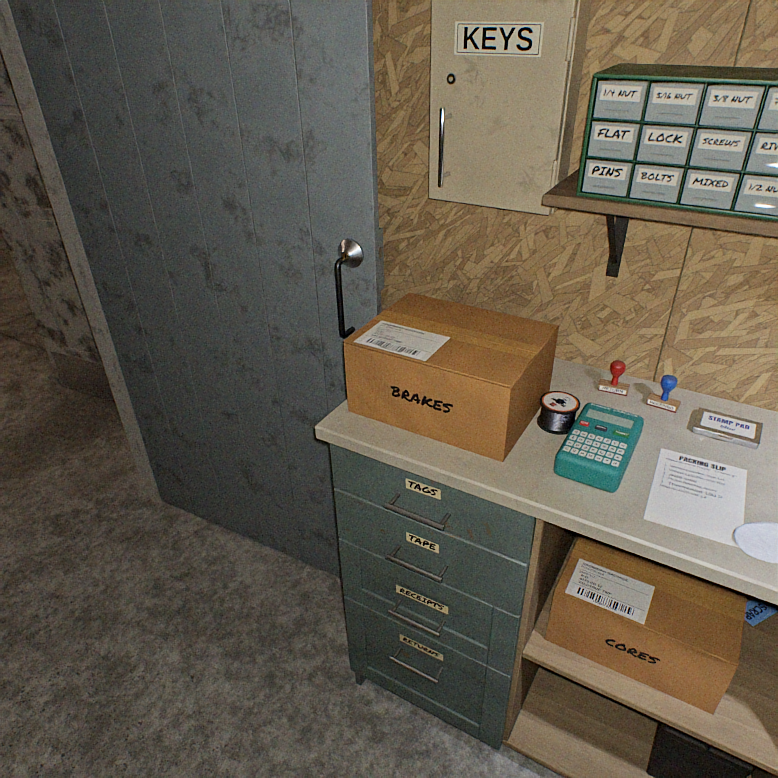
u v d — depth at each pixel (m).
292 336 1.572
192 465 2.121
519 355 1.083
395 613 1.344
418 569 1.223
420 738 1.598
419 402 1.120
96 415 2.854
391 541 1.286
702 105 0.880
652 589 1.210
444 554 1.219
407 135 1.320
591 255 1.246
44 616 1.930
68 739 1.609
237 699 1.694
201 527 2.244
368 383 1.163
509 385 1.002
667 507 0.987
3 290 4.089
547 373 1.203
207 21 1.239
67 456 2.602
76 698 1.703
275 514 2.026
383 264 1.379
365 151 1.216
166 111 1.403
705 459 1.086
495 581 1.181
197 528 2.240
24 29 1.485
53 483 2.459
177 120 1.401
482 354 1.089
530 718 1.527
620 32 1.037
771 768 1.086
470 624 1.299
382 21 1.229
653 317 1.244
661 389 1.278
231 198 1.440
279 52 1.198
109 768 1.547
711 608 1.172
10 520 2.288
